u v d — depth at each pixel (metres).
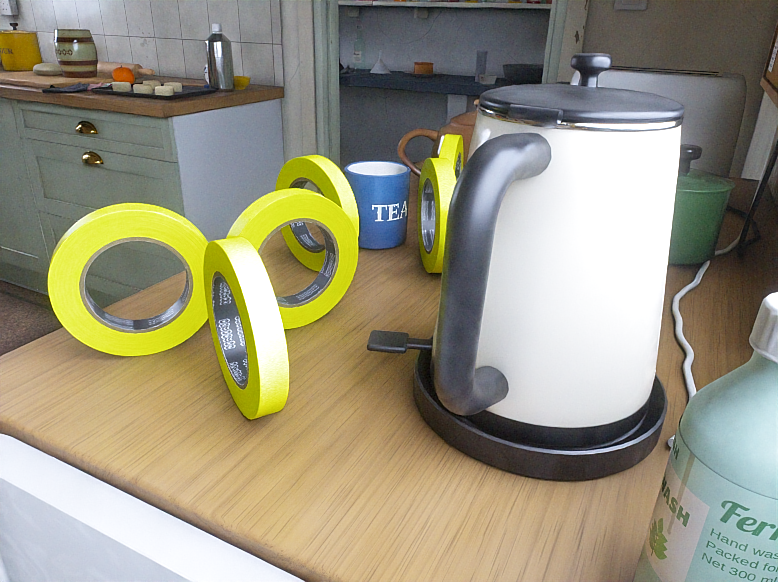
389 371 0.474
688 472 0.233
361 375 0.468
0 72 2.515
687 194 0.654
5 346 2.229
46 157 2.175
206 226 2.082
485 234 0.278
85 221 0.433
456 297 0.290
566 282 0.332
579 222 0.320
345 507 0.343
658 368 0.488
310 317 0.541
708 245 0.683
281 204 0.482
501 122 0.331
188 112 1.871
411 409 0.429
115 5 2.498
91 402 0.428
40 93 2.004
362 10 3.592
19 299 2.597
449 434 0.390
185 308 0.486
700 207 0.658
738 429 0.216
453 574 0.303
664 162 0.322
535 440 0.369
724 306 0.598
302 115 2.269
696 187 0.653
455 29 3.384
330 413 0.423
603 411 0.361
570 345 0.344
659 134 0.314
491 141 0.285
